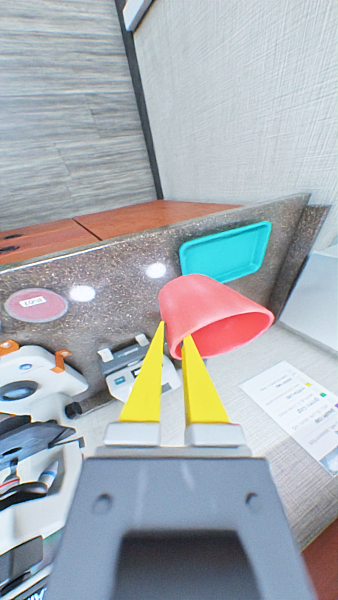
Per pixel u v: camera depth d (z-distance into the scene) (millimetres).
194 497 74
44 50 628
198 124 622
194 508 72
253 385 633
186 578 54
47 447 340
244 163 568
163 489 76
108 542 64
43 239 566
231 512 72
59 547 62
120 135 851
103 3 618
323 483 430
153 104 734
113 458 83
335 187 428
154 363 139
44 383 431
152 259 390
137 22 592
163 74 626
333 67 339
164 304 202
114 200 1013
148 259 386
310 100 385
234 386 641
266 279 652
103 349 517
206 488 77
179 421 575
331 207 454
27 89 664
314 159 431
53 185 865
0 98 652
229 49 447
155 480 78
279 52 383
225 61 467
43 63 644
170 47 558
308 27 338
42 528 241
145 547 61
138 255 369
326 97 365
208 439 96
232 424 104
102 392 668
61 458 355
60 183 871
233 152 578
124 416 105
